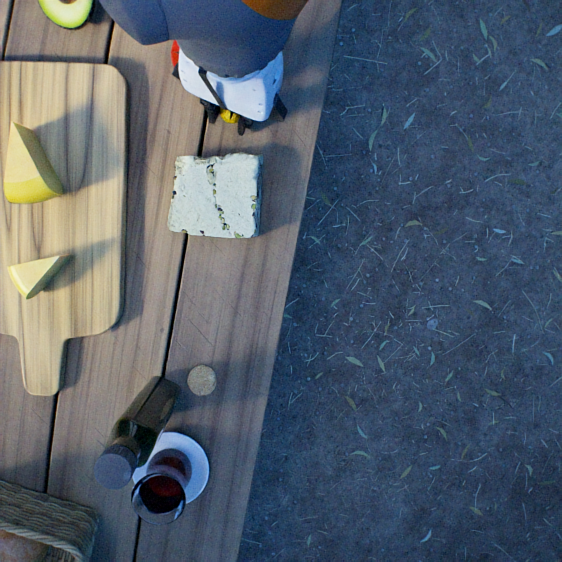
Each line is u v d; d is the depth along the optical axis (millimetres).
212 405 665
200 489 659
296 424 1458
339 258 1407
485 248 1413
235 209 601
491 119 1374
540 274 1423
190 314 651
